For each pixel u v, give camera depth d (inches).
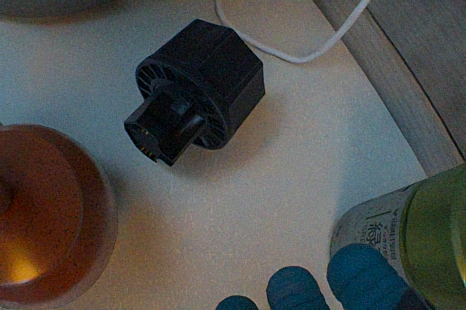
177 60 7.36
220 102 7.50
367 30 11.85
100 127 9.20
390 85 12.04
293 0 12.78
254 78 8.26
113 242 6.74
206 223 9.16
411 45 10.55
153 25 10.72
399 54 11.37
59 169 5.65
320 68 11.97
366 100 12.10
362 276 2.30
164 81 7.89
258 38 11.66
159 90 8.01
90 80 9.55
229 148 10.05
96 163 6.77
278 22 12.17
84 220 5.78
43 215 5.22
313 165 10.62
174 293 8.33
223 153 9.95
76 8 9.35
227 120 7.76
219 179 9.67
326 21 12.88
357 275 2.34
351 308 2.29
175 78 7.70
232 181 9.75
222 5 11.74
